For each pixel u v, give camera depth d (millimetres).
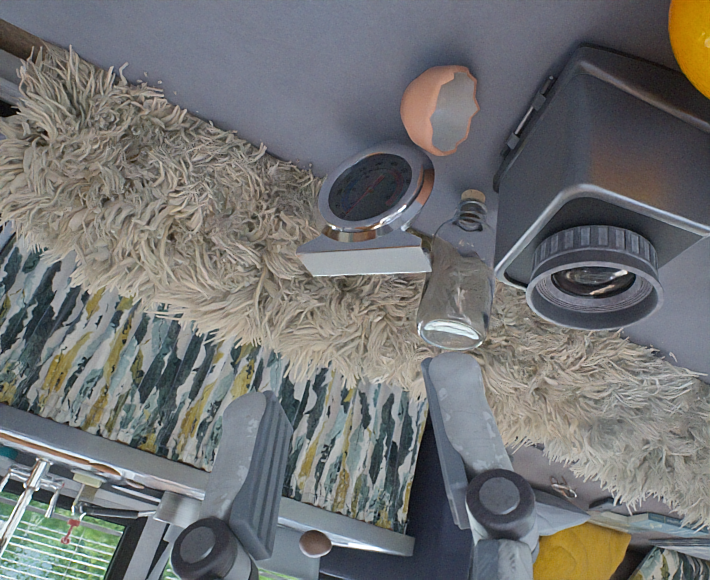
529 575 80
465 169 303
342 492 1153
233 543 95
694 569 1969
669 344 412
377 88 268
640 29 210
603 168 189
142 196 320
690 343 403
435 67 236
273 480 112
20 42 1292
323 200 280
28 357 977
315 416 1177
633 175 191
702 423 462
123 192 324
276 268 341
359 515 1149
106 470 982
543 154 222
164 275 325
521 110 258
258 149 341
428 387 113
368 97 275
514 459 1426
